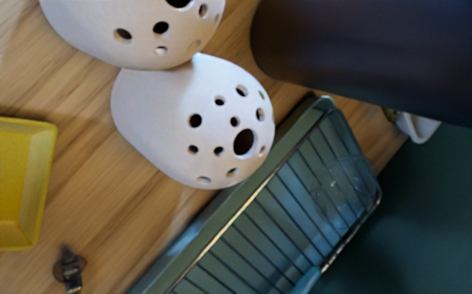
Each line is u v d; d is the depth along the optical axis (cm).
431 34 18.5
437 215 44.1
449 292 38.7
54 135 23.2
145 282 31.3
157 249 32.6
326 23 24.1
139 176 29.5
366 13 21.8
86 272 29.6
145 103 21.2
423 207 45.6
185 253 34.0
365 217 42.3
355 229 42.0
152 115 20.4
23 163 24.2
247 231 37.4
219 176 20.5
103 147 27.2
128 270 31.7
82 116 25.7
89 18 15.9
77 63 24.5
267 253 40.1
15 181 24.2
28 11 22.2
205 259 35.6
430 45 18.6
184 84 19.8
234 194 32.4
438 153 48.9
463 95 18.0
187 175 20.6
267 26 28.8
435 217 44.1
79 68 24.7
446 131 50.3
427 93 19.6
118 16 15.4
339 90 25.7
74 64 24.4
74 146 26.1
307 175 39.6
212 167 19.9
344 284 45.0
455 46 17.6
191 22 16.4
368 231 47.5
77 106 25.3
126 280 31.9
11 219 24.8
